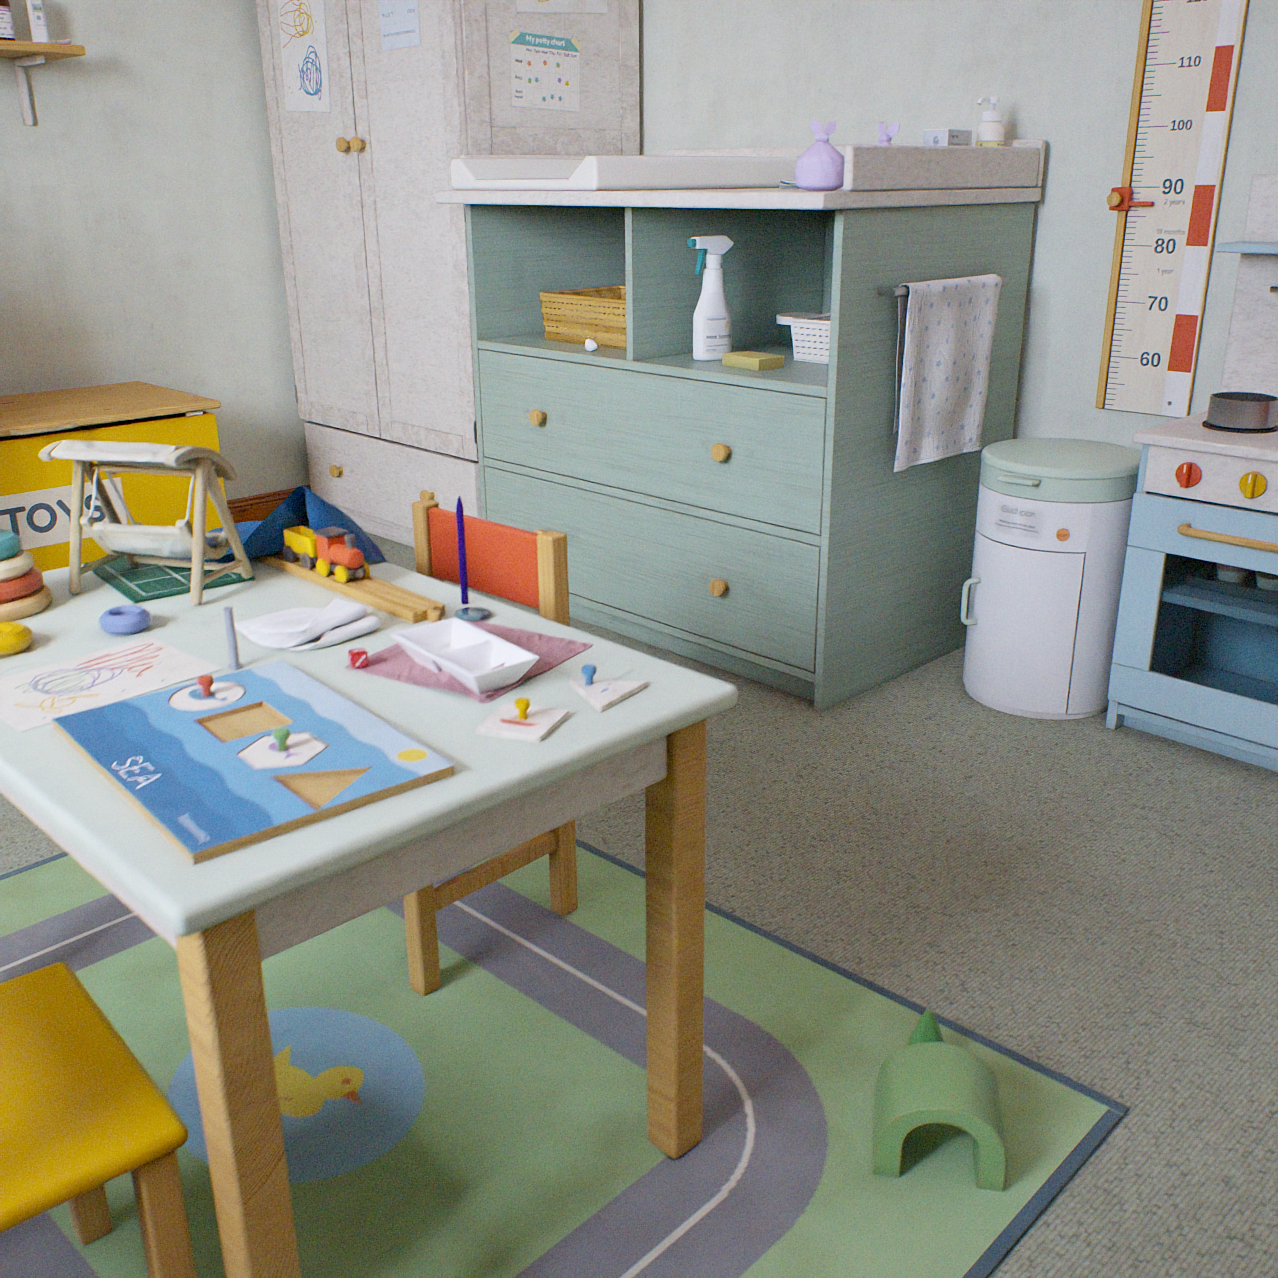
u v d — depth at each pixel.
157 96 3.099
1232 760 2.115
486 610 1.288
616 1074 1.378
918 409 2.240
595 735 1.011
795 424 2.194
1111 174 2.319
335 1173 1.244
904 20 2.538
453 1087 1.360
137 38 3.036
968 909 1.691
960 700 2.363
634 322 2.424
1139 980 1.541
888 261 2.132
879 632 2.390
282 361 3.497
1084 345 2.434
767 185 2.644
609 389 2.509
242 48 3.216
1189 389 2.299
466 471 3.027
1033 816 1.935
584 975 1.549
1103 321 2.396
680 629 2.536
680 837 1.134
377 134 2.951
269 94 3.228
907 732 2.228
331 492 3.505
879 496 2.281
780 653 2.352
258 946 0.843
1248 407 2.024
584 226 2.908
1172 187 2.235
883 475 2.274
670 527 2.481
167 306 3.239
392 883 0.923
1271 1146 1.279
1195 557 2.035
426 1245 1.160
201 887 0.798
